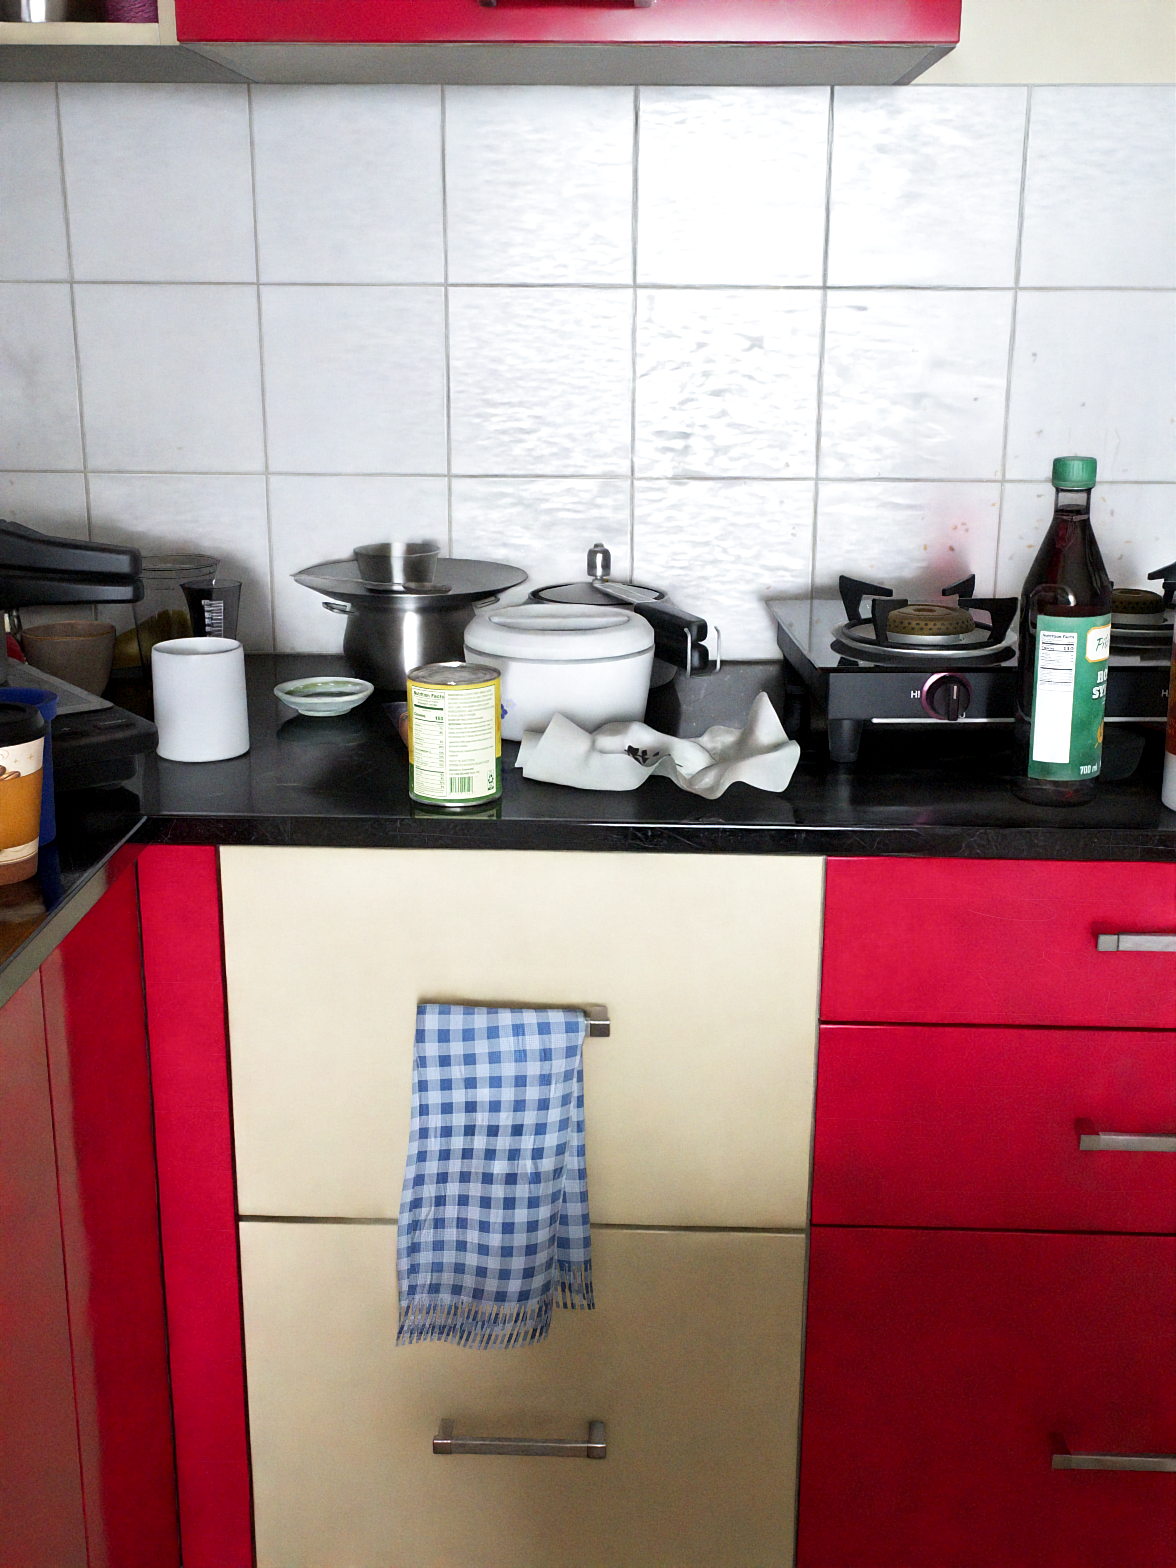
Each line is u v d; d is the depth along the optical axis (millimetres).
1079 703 1397
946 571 1941
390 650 1785
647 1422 1554
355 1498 1586
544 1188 1437
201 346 1905
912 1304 1513
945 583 1945
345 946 1442
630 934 1431
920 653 1549
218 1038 1469
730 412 1903
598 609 1707
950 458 1908
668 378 1896
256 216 1866
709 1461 1562
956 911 1415
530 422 1914
